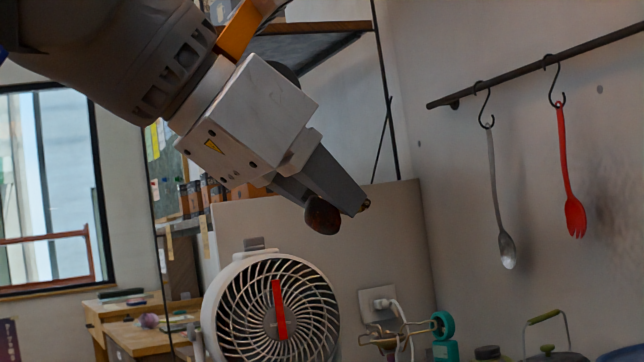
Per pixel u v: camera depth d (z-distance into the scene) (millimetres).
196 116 548
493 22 1148
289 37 1431
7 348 3754
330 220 588
